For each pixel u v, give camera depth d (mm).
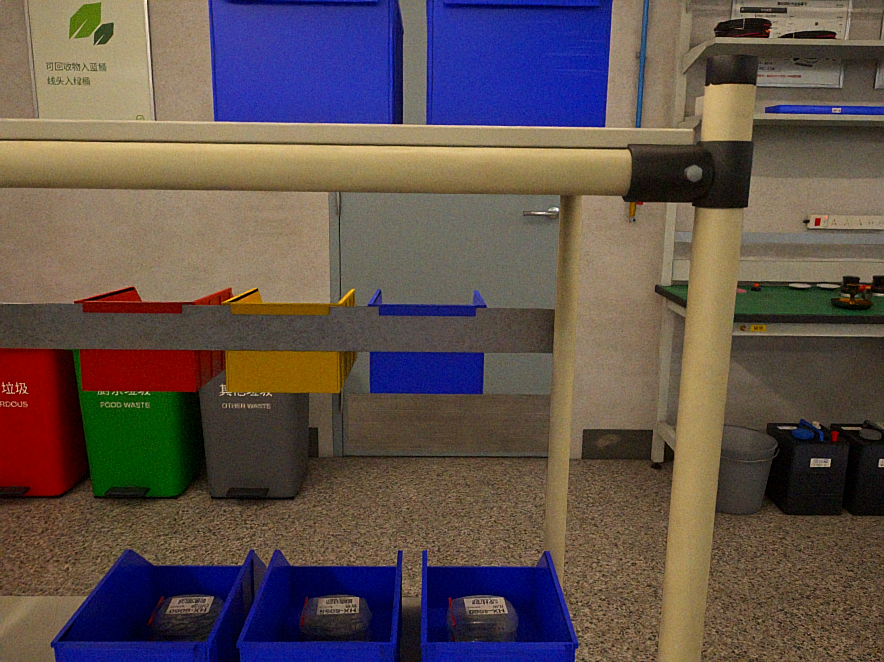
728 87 419
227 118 620
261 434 2608
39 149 421
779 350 3022
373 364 977
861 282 2884
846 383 3056
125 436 2601
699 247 444
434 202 2875
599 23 609
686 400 464
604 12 607
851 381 3055
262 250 2902
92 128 429
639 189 429
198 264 2909
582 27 609
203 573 975
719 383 455
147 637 915
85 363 970
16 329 958
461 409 3050
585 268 2939
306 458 2869
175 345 965
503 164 425
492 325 967
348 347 970
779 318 2326
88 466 2860
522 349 974
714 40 2451
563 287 920
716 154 426
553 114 623
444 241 2907
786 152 2858
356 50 610
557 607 815
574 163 426
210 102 2784
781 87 2807
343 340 968
